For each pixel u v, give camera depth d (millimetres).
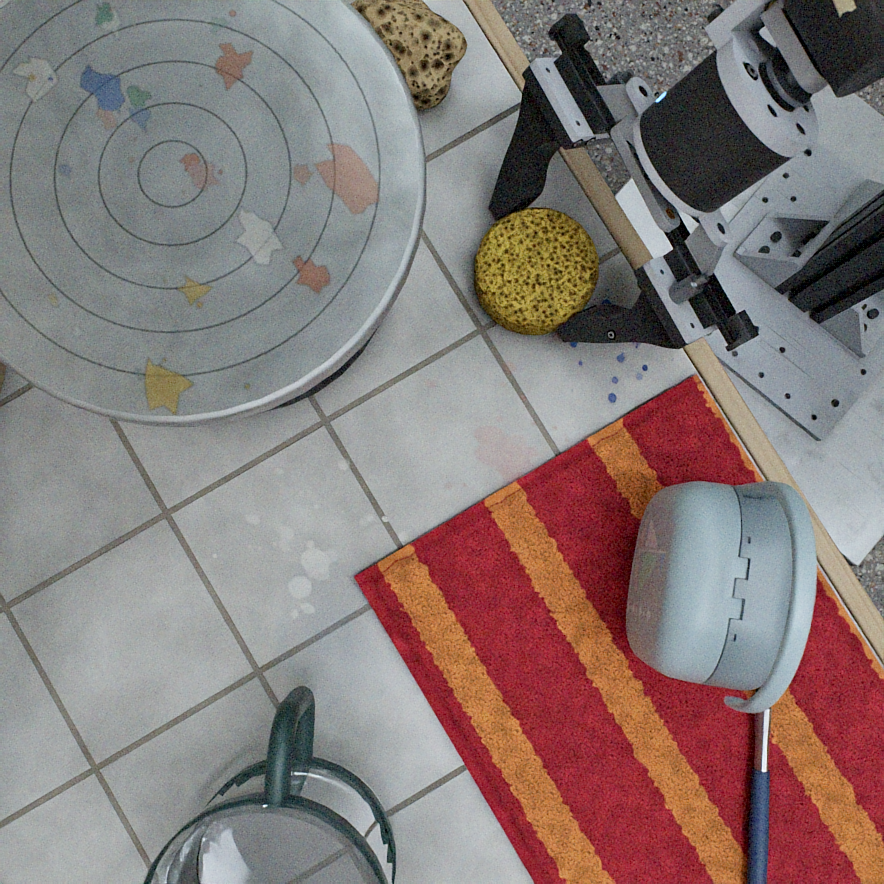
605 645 456
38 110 356
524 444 469
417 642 456
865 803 450
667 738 452
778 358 895
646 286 399
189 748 456
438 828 453
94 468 468
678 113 359
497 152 482
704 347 473
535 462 468
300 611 462
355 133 355
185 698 458
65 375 347
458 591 458
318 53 358
